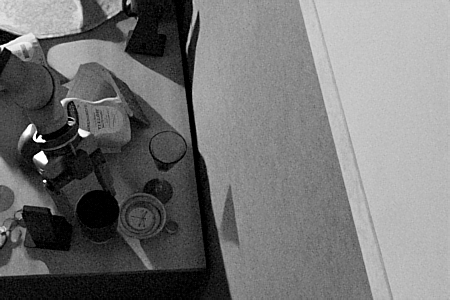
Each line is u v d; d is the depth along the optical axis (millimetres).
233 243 628
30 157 778
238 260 607
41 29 938
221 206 687
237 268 614
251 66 518
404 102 256
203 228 829
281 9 425
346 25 313
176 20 947
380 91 278
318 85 358
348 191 318
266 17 464
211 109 724
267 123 475
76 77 818
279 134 443
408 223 257
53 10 956
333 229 344
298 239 409
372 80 286
